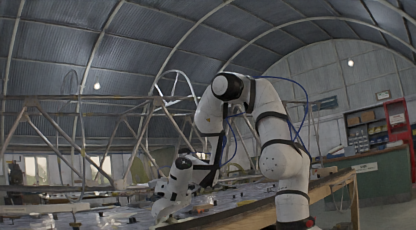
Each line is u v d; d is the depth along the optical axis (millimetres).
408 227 2420
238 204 1619
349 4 5987
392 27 5742
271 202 1615
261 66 11569
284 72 11376
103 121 8728
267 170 803
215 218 1276
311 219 812
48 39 6088
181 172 1054
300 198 824
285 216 825
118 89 8557
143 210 1883
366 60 8835
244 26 8680
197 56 9404
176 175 1060
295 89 10977
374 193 4008
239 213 1399
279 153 795
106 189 1406
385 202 3835
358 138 6051
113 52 7585
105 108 8600
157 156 8526
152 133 10271
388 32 6052
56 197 4730
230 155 13120
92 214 1739
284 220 826
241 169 3288
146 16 7025
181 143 11341
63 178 8065
